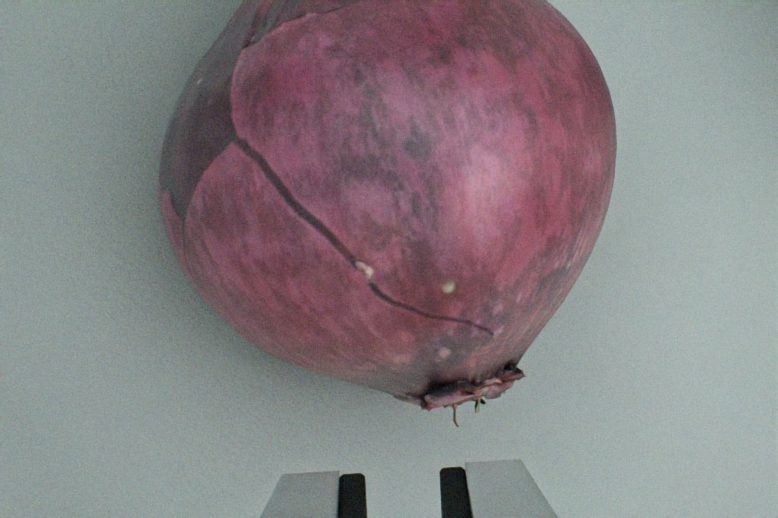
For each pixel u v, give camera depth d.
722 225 0.366
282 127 0.274
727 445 0.361
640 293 0.358
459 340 0.287
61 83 0.326
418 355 0.288
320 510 0.135
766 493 0.362
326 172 0.272
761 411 0.364
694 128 0.367
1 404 0.316
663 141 0.364
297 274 0.278
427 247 0.274
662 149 0.364
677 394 0.358
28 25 0.325
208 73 0.288
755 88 0.372
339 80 0.274
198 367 0.328
